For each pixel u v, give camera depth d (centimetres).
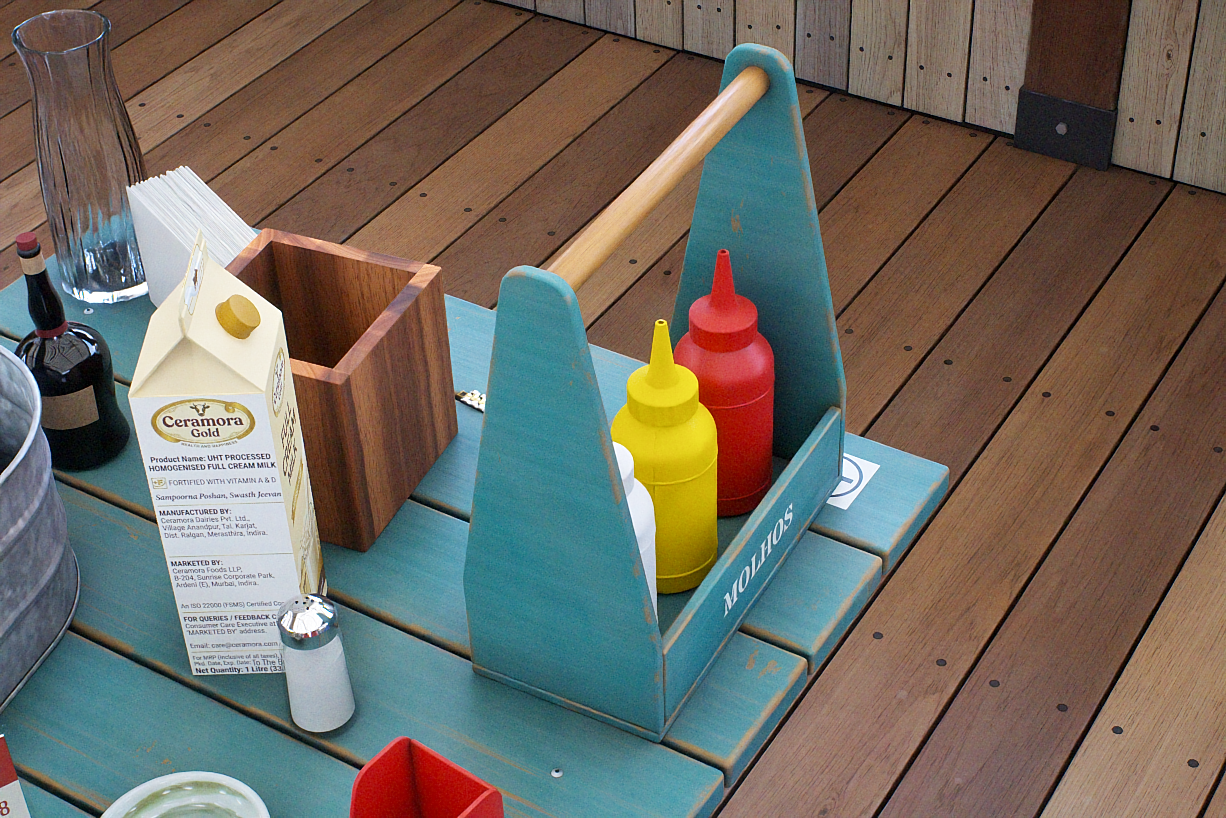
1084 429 249.0
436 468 131.8
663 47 330.6
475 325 144.2
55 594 119.1
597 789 109.8
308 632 108.7
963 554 231.9
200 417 105.7
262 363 106.0
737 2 316.2
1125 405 252.4
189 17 344.0
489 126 312.8
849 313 269.9
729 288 117.9
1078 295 271.4
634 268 280.0
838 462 127.8
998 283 274.2
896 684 216.2
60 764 112.6
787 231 119.1
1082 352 261.3
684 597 120.3
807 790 205.0
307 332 133.1
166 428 106.1
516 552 108.6
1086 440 247.3
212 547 111.4
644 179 104.4
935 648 220.2
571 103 316.6
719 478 123.6
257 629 115.4
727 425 121.0
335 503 123.7
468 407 136.8
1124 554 231.0
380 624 120.5
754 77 112.6
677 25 324.9
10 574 113.8
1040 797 203.3
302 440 115.8
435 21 341.0
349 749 112.7
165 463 107.6
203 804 108.4
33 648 117.7
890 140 304.7
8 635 114.9
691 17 322.5
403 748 101.0
